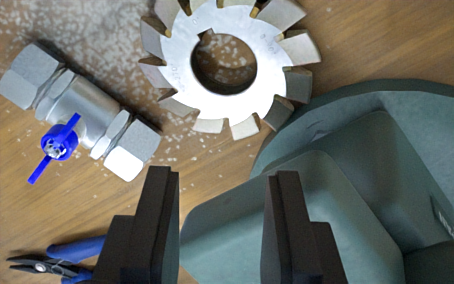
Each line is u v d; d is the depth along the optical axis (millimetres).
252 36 232
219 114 259
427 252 174
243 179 297
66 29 266
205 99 256
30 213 351
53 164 321
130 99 282
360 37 237
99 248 341
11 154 323
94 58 272
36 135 310
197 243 165
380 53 239
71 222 347
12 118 307
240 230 156
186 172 303
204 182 304
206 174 300
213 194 308
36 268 371
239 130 265
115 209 332
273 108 252
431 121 233
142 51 264
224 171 296
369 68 244
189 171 302
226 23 231
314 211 146
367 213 164
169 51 245
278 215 108
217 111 258
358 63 244
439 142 234
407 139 228
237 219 158
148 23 244
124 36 261
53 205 342
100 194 327
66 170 321
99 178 319
